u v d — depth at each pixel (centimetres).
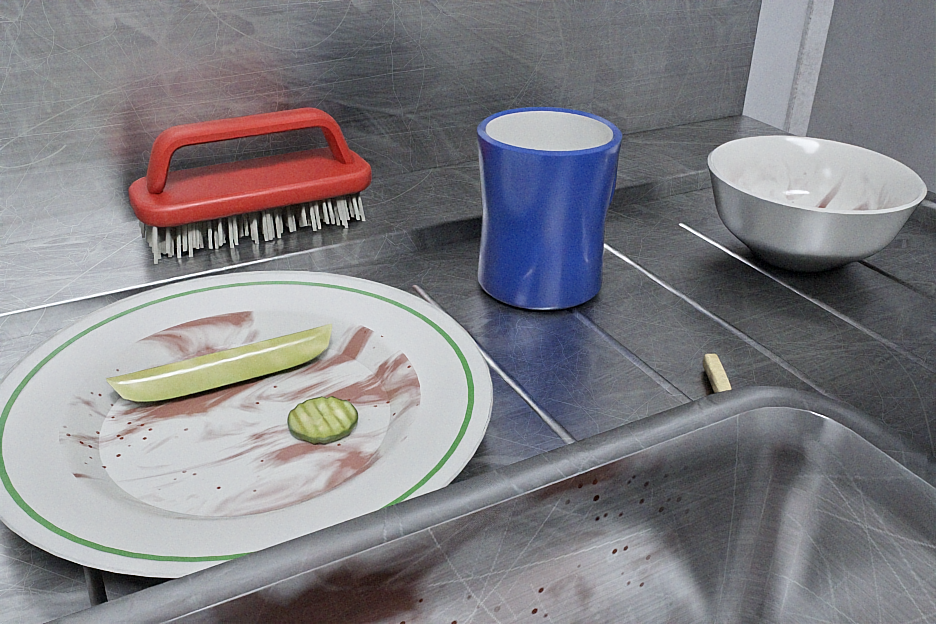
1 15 48.4
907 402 43.7
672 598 28.0
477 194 62.0
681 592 28.1
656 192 65.8
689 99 75.8
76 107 52.5
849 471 25.7
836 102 200.4
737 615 29.6
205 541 32.2
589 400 43.5
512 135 52.3
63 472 35.6
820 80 202.9
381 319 46.4
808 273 55.8
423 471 35.7
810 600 27.7
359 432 40.2
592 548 25.1
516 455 39.7
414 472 35.7
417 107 63.6
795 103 85.9
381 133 63.2
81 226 55.9
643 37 70.4
